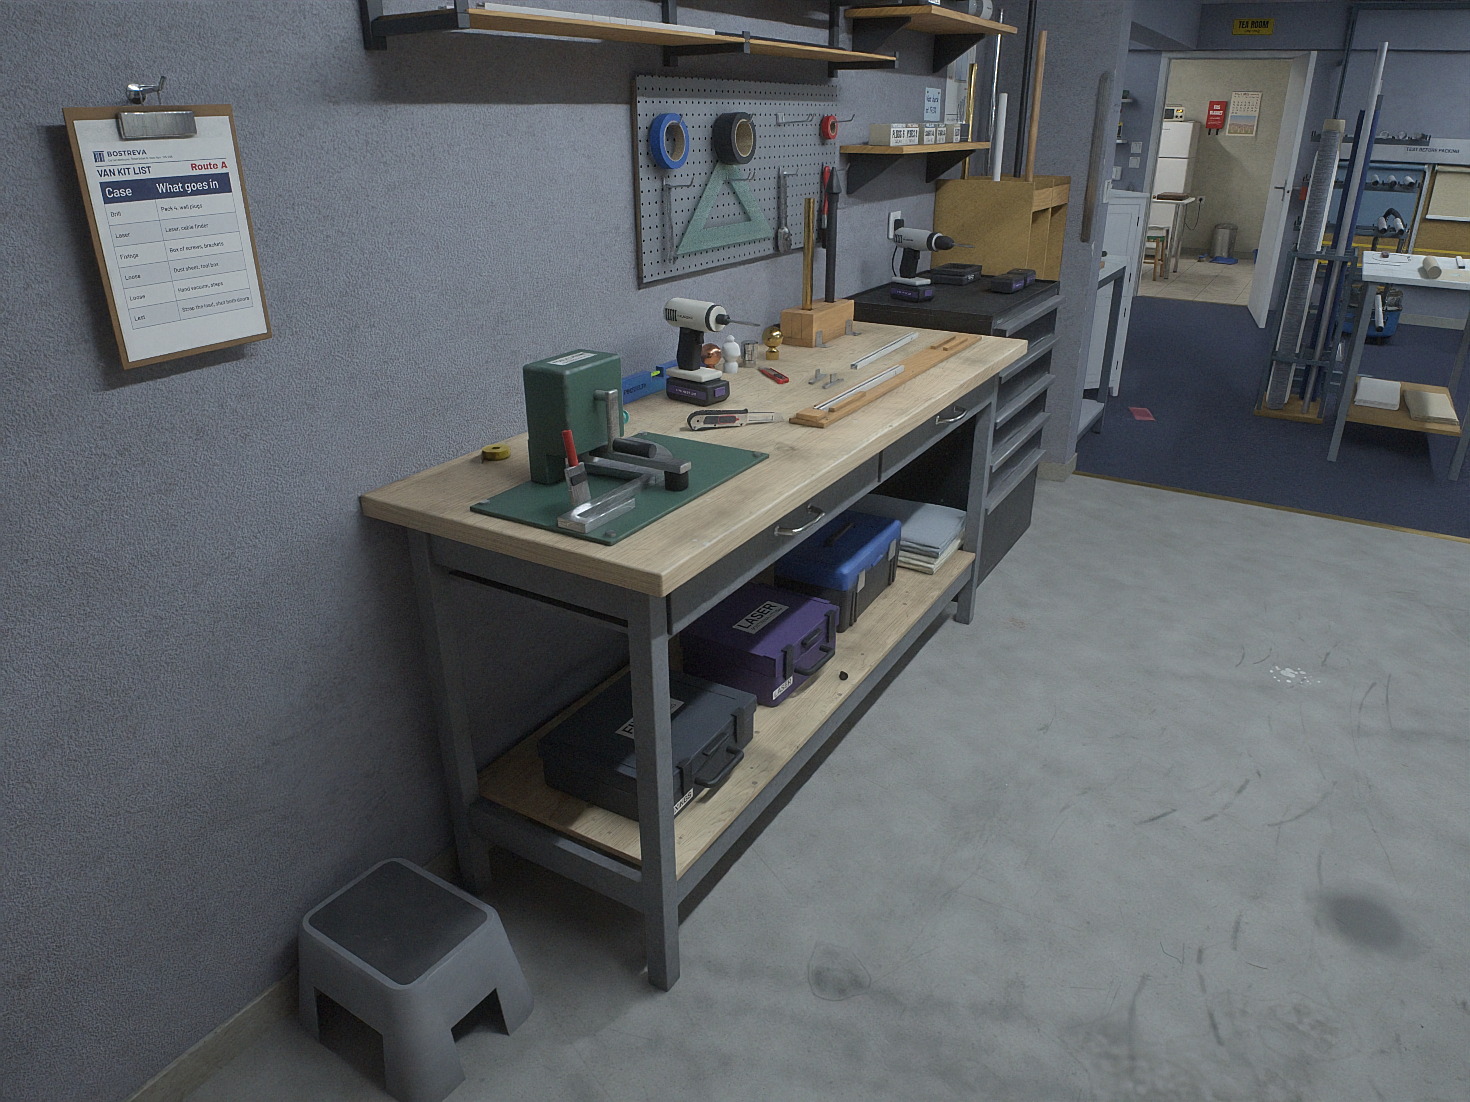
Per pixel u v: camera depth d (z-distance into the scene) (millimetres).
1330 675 2789
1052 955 1863
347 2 1431
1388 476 4347
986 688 2743
